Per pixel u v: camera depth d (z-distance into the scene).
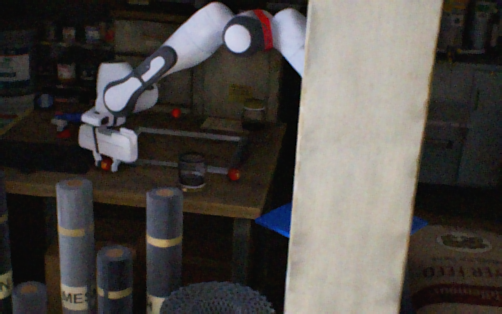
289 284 1.381
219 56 4.226
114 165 2.303
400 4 1.172
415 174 1.271
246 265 2.272
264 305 1.600
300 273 1.369
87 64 4.736
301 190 1.309
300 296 1.387
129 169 2.353
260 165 2.434
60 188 1.973
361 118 1.247
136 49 4.280
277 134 2.695
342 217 1.318
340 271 1.357
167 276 2.022
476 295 2.417
